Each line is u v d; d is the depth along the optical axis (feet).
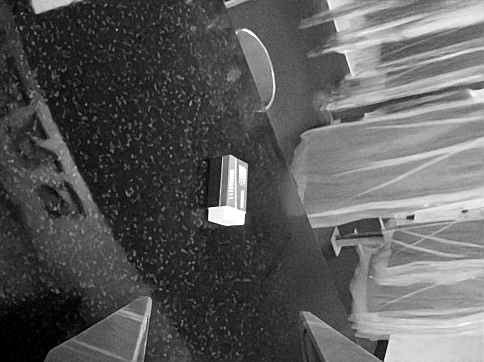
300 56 8.918
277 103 7.600
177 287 0.667
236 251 0.833
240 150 0.916
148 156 0.671
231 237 0.828
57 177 0.509
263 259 0.914
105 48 0.623
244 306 0.817
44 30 0.521
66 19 0.559
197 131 0.797
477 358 8.350
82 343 0.347
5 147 0.445
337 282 8.500
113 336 0.378
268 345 0.860
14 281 0.414
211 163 0.810
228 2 2.753
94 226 0.548
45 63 0.518
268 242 0.945
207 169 0.803
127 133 0.639
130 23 0.681
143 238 0.626
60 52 0.544
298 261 1.052
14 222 0.436
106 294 0.538
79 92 0.566
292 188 1.097
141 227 0.627
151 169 0.671
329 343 0.453
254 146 0.970
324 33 10.549
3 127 0.446
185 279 0.688
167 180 0.700
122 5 0.669
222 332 0.739
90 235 0.539
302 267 1.065
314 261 1.131
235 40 0.979
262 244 0.922
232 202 0.775
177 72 0.774
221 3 0.951
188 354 0.648
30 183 0.470
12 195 0.442
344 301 8.646
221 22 0.938
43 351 0.417
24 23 0.491
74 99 0.556
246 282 0.841
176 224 0.698
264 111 1.041
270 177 1.008
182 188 0.730
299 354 0.965
